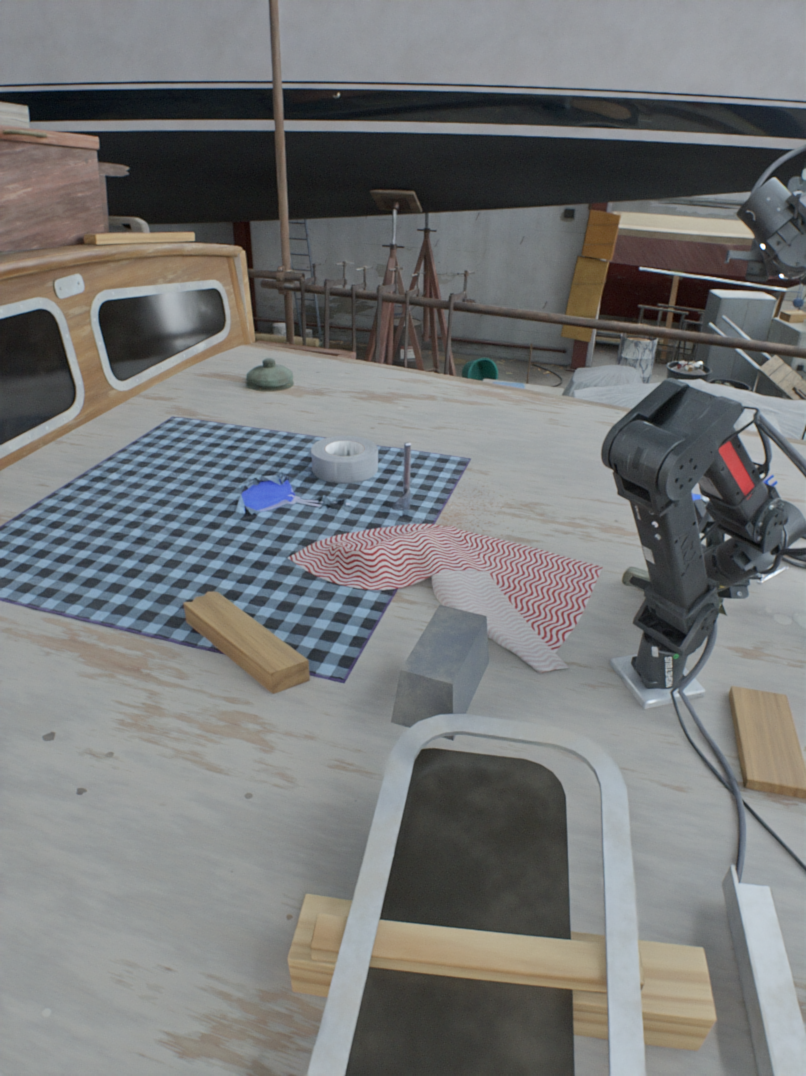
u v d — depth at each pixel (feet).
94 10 20.540
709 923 2.196
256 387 6.246
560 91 22.054
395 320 40.481
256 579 3.767
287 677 3.033
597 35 20.713
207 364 6.856
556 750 2.806
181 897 2.245
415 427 5.574
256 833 2.458
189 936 2.137
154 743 2.794
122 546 4.011
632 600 3.673
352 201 26.587
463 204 26.626
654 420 2.525
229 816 2.514
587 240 38.489
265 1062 1.847
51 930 2.134
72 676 3.107
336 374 6.713
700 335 10.965
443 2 20.118
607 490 4.724
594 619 3.532
